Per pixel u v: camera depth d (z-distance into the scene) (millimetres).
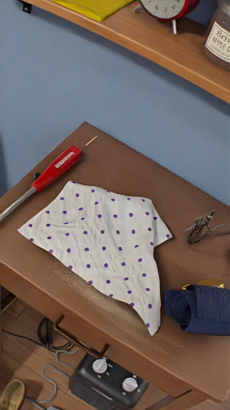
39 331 1369
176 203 879
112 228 786
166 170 930
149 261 751
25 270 710
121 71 850
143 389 1104
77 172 868
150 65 807
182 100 822
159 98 847
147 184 892
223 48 575
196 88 788
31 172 841
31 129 1111
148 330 694
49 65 936
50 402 1230
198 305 651
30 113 1073
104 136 950
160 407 828
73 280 720
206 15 680
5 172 1305
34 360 1304
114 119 944
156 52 588
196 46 627
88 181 860
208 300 658
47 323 1394
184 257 801
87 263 743
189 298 668
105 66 862
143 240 781
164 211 859
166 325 707
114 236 781
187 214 868
